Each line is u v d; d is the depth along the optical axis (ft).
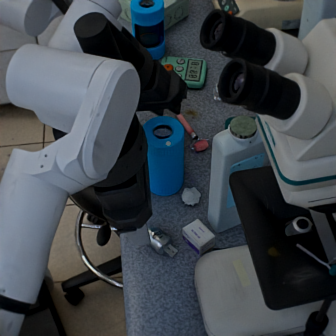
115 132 1.757
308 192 1.817
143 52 2.721
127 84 1.750
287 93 1.456
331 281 2.083
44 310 5.189
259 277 2.104
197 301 2.702
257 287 2.548
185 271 2.803
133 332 2.606
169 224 2.972
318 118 1.505
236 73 1.457
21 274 1.627
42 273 1.699
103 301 5.931
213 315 2.497
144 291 2.738
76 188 1.744
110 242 6.377
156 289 2.744
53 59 1.763
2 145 7.266
